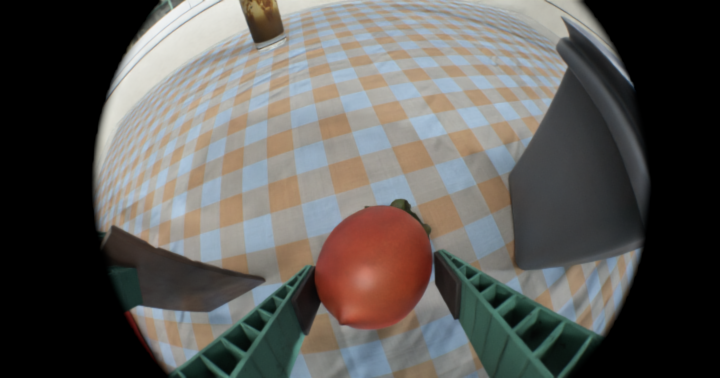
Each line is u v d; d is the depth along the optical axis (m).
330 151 0.181
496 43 0.297
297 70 0.248
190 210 0.158
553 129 0.088
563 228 0.076
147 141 0.223
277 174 0.172
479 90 0.218
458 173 0.166
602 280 0.102
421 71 0.234
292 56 0.271
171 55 0.362
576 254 0.065
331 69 0.242
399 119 0.195
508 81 0.232
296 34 0.319
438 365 0.100
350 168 0.172
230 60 0.303
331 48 0.273
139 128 0.255
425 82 0.223
